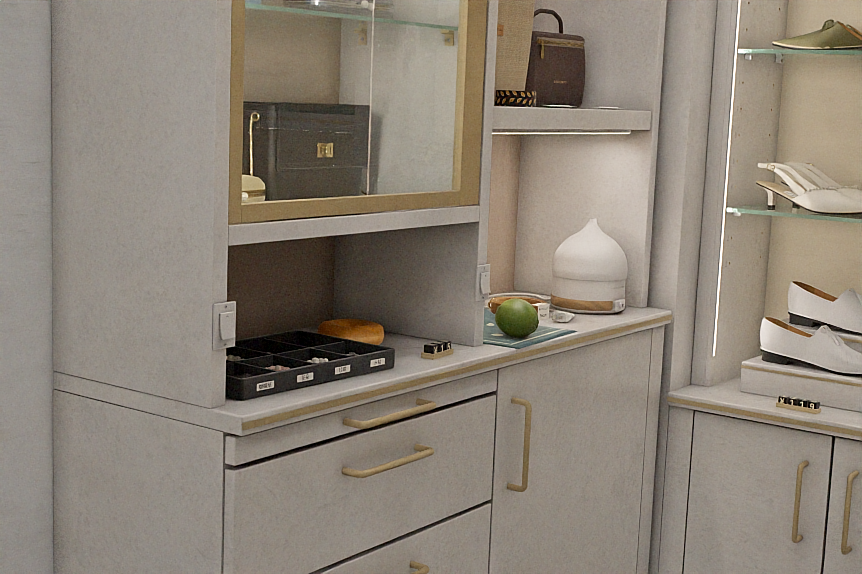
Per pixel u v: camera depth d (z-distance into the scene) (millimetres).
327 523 1715
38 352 1722
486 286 2014
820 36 2410
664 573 2550
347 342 1892
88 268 1677
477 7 1923
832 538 2343
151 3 1561
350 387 1713
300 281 2107
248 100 1962
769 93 2621
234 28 1529
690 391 2508
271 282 2052
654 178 2452
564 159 2539
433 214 1892
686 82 2423
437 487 1915
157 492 1641
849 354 2423
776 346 2499
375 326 1968
